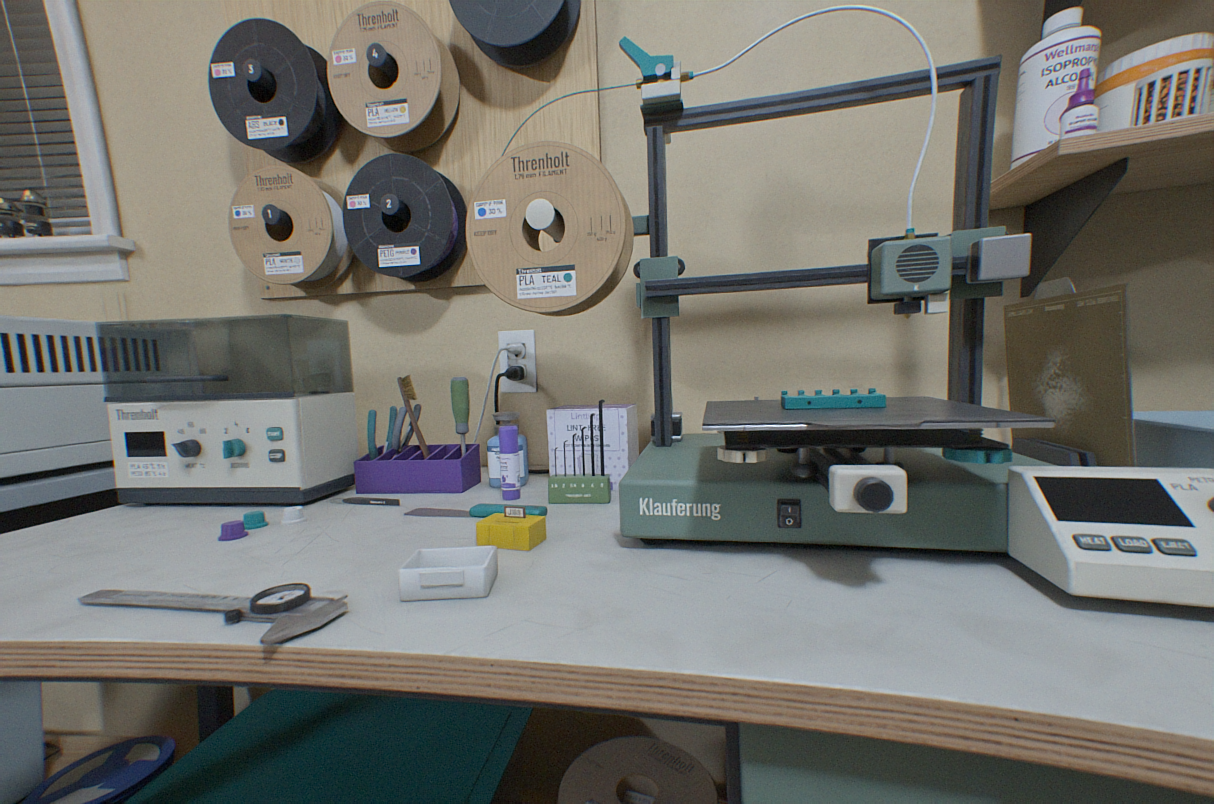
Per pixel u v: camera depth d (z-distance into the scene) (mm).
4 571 583
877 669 329
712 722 371
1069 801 312
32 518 853
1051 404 736
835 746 334
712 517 519
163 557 591
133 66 1131
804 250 909
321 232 978
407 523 670
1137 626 380
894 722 309
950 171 859
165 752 1107
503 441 756
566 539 584
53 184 1229
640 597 434
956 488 475
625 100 946
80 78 1136
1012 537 461
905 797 329
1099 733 290
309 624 398
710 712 329
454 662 362
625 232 656
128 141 1150
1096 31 708
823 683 316
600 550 546
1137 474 429
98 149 1146
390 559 546
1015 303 796
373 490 838
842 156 886
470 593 444
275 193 989
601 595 441
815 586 444
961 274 623
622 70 943
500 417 836
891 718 309
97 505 929
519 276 686
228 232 1126
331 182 1054
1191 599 382
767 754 343
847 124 881
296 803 719
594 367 998
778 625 383
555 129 959
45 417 862
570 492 729
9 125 1214
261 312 1128
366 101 939
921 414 450
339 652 379
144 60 1125
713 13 907
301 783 750
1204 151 667
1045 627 377
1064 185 748
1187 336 822
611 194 654
